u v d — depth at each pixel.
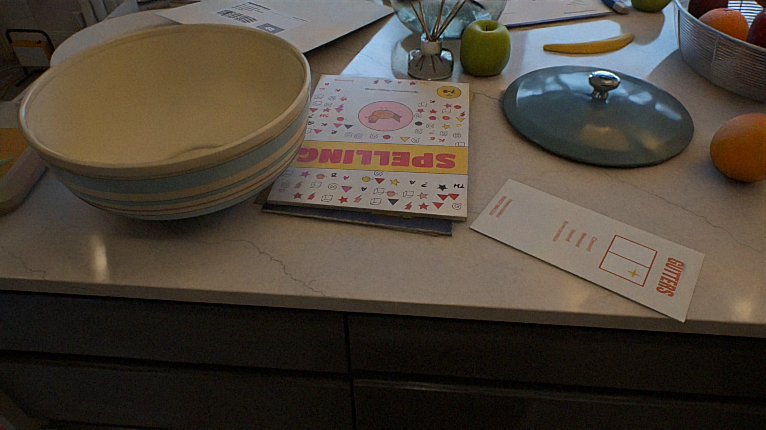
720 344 0.517
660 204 0.573
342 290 0.489
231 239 0.538
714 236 0.537
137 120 0.622
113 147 0.590
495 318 0.485
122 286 0.498
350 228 0.549
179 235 0.543
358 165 0.608
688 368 0.549
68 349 0.627
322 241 0.535
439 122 0.672
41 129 0.505
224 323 0.562
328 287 0.491
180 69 0.641
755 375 0.548
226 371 0.667
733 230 0.543
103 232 0.546
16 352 0.677
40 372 0.673
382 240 0.536
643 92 0.696
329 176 0.593
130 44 0.603
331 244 0.532
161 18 0.849
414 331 0.544
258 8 0.855
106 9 2.674
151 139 0.619
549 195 0.585
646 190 0.591
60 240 0.538
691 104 0.723
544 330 0.524
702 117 0.699
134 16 0.848
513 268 0.507
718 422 0.620
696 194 0.585
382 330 0.547
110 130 0.599
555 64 0.810
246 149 0.452
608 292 0.485
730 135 0.570
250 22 0.797
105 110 0.601
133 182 0.433
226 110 0.648
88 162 0.423
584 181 0.603
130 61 0.610
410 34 0.891
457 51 0.844
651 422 0.633
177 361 0.659
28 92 0.505
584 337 0.527
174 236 0.541
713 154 0.593
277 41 0.592
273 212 0.562
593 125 0.641
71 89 0.561
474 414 0.656
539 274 0.501
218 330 0.572
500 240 0.532
